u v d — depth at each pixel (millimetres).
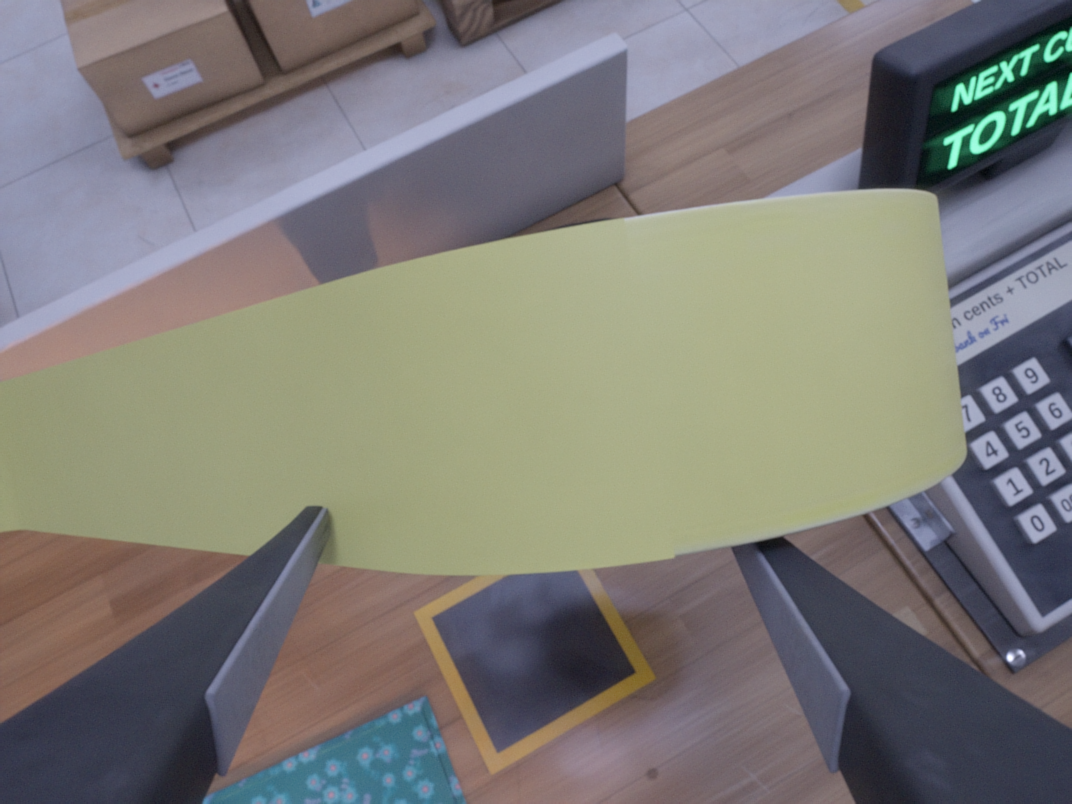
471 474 145
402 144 577
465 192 640
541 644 576
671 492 138
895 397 150
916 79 444
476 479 145
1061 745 94
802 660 121
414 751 554
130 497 240
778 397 139
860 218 145
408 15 2019
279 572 140
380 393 153
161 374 213
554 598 588
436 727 559
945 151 495
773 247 137
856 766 104
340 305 156
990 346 558
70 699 103
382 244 642
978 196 565
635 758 542
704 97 763
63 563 633
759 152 732
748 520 139
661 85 1973
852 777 105
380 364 152
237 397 188
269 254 589
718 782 532
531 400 139
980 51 450
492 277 138
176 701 103
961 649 551
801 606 128
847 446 144
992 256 561
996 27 449
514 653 575
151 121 1936
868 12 789
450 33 2106
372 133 1992
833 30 783
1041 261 572
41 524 300
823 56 771
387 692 573
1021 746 94
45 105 2136
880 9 789
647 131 753
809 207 140
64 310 546
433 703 567
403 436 151
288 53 1941
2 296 1894
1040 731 96
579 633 577
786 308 139
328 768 554
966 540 546
